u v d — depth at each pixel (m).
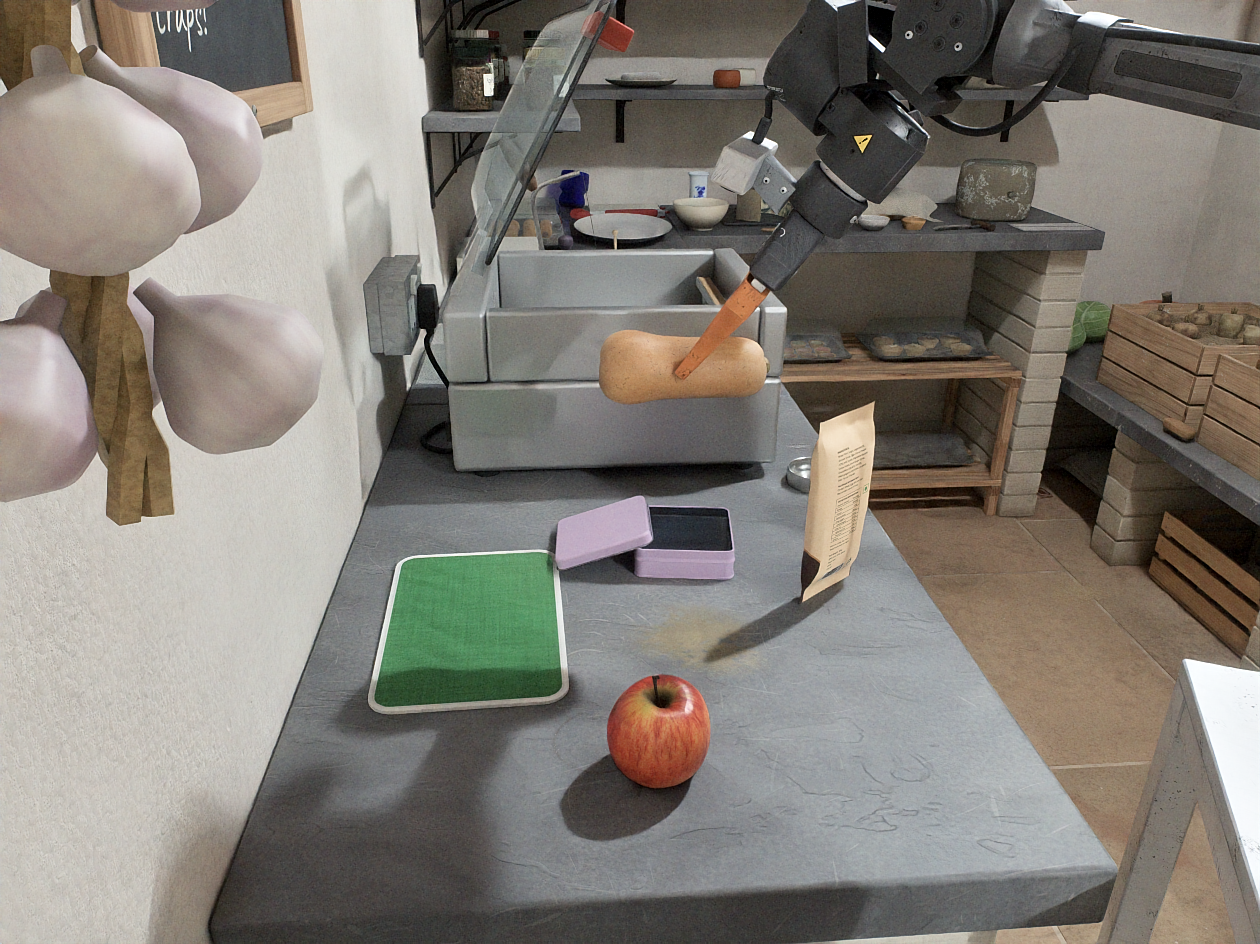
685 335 1.020
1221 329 2.487
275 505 0.704
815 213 0.646
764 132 0.664
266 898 0.557
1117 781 1.884
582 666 0.764
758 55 2.729
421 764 0.660
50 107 0.211
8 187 0.210
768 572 0.901
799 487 1.062
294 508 0.755
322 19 0.900
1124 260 3.077
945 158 2.894
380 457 1.137
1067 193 2.970
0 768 0.350
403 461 1.130
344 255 0.968
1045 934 1.560
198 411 0.267
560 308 1.007
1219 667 0.709
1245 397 2.143
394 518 0.997
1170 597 2.508
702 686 0.742
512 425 1.047
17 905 0.359
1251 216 2.812
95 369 0.275
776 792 0.638
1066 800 0.633
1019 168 2.580
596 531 0.915
